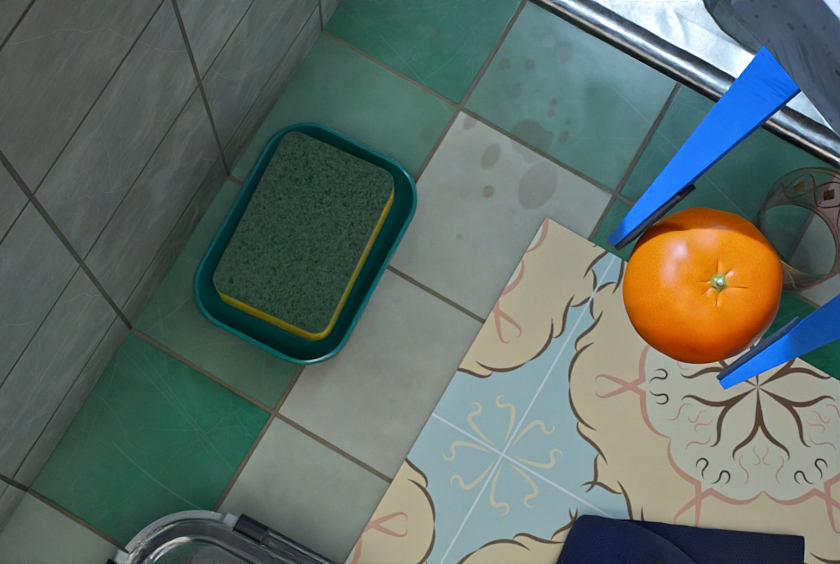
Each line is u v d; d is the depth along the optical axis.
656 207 0.496
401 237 0.810
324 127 0.823
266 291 0.778
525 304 0.826
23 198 0.579
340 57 0.858
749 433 0.812
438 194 0.841
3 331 0.635
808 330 0.479
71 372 0.757
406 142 0.848
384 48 0.860
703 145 0.478
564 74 0.859
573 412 0.813
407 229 0.836
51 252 0.639
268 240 0.784
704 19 0.867
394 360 0.819
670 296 0.496
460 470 0.804
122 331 0.804
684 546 0.789
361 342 0.820
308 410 0.811
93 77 0.580
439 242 0.835
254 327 0.812
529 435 0.809
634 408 0.814
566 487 0.803
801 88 0.330
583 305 0.826
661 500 0.803
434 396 0.814
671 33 0.864
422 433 0.808
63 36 0.534
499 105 0.854
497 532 0.797
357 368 0.817
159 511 0.797
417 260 0.832
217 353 0.817
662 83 0.859
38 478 0.799
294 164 0.794
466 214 0.839
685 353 0.506
